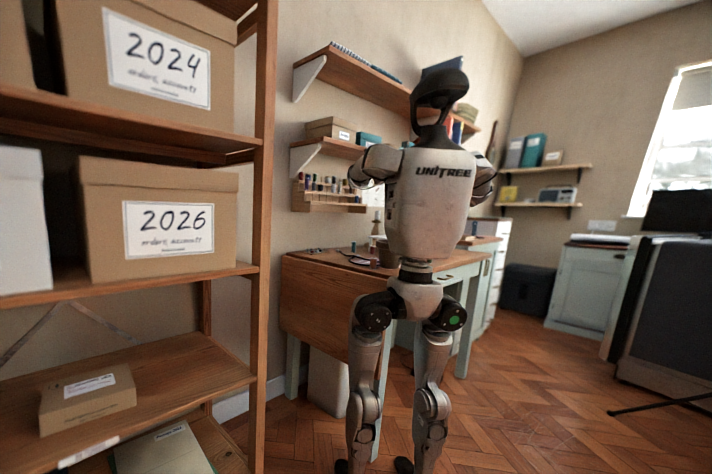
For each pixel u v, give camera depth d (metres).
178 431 1.078
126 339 0.998
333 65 1.202
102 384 0.715
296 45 1.238
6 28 0.459
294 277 1.303
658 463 1.240
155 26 0.574
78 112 0.514
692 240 1.706
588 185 2.707
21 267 0.508
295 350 1.436
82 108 0.502
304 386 1.597
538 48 2.819
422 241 0.777
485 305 2.152
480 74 2.422
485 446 1.244
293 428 1.291
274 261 1.360
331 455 1.159
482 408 1.477
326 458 1.144
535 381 1.742
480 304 2.082
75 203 0.770
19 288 0.511
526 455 1.215
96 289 0.560
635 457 1.258
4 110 0.532
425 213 0.759
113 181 0.571
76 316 0.894
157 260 0.651
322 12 1.296
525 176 3.015
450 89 0.715
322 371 1.392
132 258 0.618
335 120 1.203
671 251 1.611
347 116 1.509
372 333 0.902
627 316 1.733
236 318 1.277
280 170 1.295
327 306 1.167
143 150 0.739
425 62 1.882
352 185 0.975
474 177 0.762
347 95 1.483
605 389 1.713
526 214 3.033
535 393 1.627
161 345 1.022
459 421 1.378
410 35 1.732
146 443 1.021
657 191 2.353
